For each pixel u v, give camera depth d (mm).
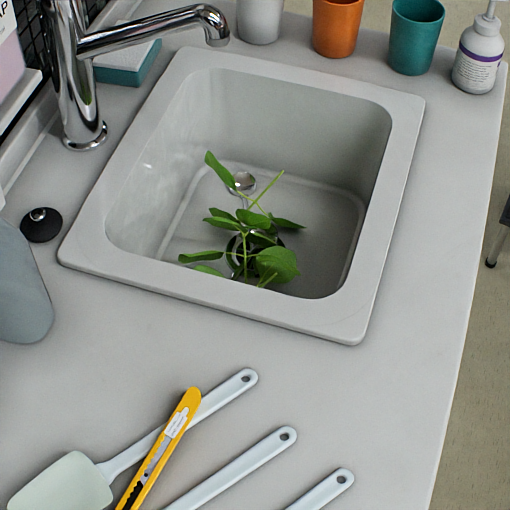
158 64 951
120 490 633
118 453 653
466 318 742
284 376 702
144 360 708
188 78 924
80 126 834
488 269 1843
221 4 1030
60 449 652
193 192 1022
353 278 752
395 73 951
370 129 933
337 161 994
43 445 654
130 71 903
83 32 746
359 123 935
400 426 674
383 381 700
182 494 633
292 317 725
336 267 956
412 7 925
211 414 678
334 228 991
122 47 732
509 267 1848
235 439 664
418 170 854
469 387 1656
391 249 788
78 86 787
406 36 895
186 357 711
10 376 693
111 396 685
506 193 1989
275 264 932
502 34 2402
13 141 816
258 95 949
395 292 758
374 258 766
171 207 975
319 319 724
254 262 955
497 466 1546
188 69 928
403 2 915
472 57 887
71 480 622
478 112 914
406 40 900
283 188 1029
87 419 671
